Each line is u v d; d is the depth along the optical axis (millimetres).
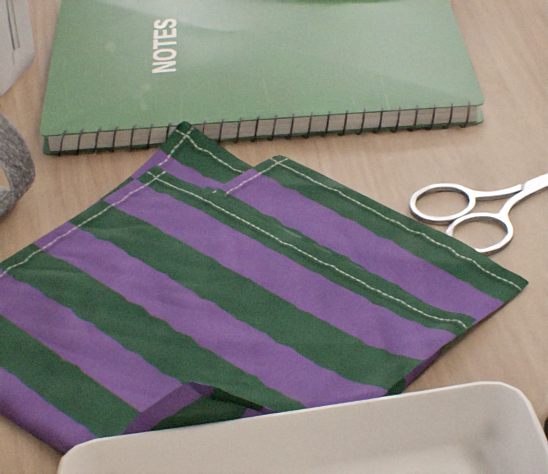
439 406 467
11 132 589
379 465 471
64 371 517
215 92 659
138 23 719
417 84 658
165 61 686
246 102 651
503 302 539
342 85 659
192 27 713
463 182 612
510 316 538
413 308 537
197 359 520
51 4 769
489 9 741
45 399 504
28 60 709
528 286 552
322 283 553
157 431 454
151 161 629
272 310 541
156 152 632
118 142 642
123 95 661
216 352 523
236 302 546
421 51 683
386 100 647
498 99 666
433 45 687
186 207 598
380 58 679
